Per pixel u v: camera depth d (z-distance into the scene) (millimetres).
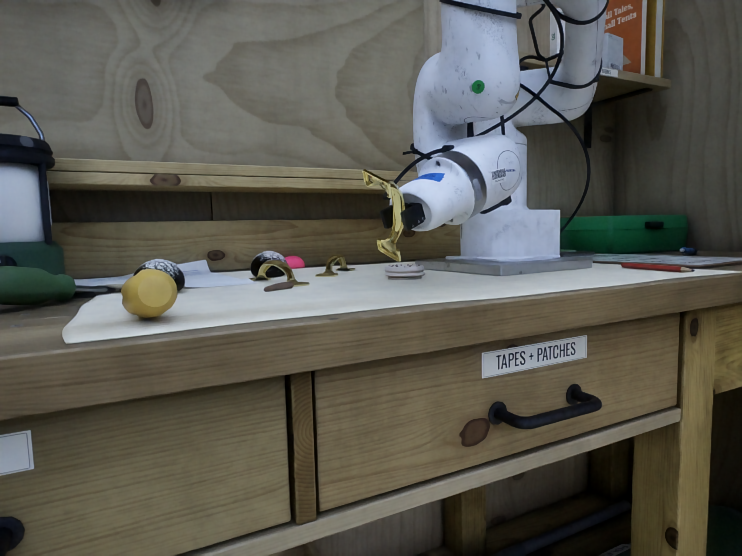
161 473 356
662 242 1134
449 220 549
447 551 1142
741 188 1089
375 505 437
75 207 786
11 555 317
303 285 596
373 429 434
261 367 347
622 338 582
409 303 432
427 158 577
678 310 568
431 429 464
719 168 1125
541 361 522
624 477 1350
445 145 536
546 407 532
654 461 680
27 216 584
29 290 452
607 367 573
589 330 554
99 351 300
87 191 792
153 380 315
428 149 579
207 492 372
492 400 496
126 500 346
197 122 847
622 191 1344
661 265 671
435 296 474
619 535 1185
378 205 1035
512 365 504
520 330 458
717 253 1036
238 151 882
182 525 365
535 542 1131
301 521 405
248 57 878
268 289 543
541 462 529
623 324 581
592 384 564
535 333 467
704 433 667
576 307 490
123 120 795
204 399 366
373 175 428
